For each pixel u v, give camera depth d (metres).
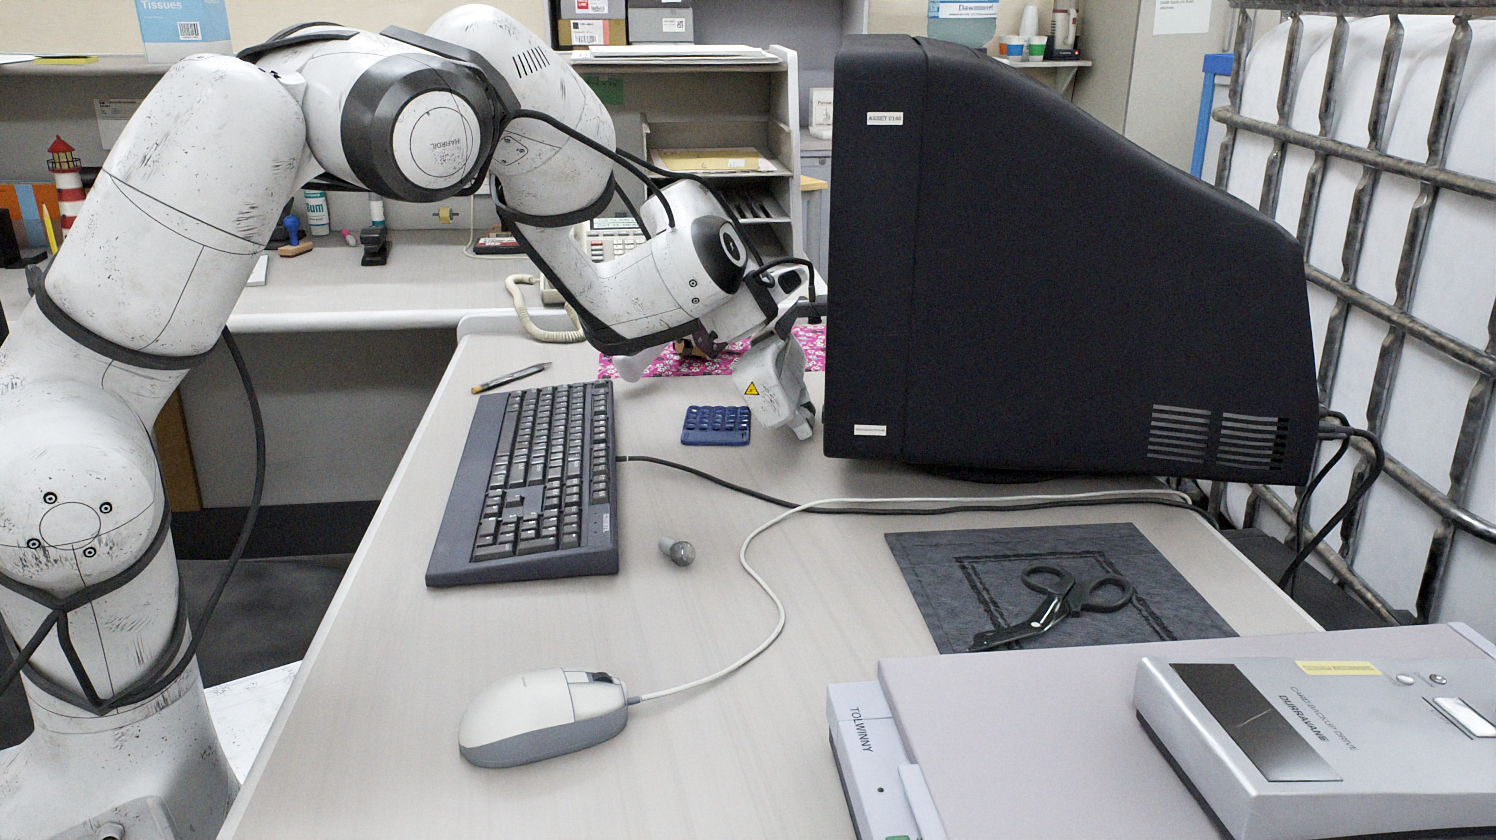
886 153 0.935
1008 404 1.030
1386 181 1.672
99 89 2.060
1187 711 0.600
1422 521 1.578
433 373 2.321
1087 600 0.898
